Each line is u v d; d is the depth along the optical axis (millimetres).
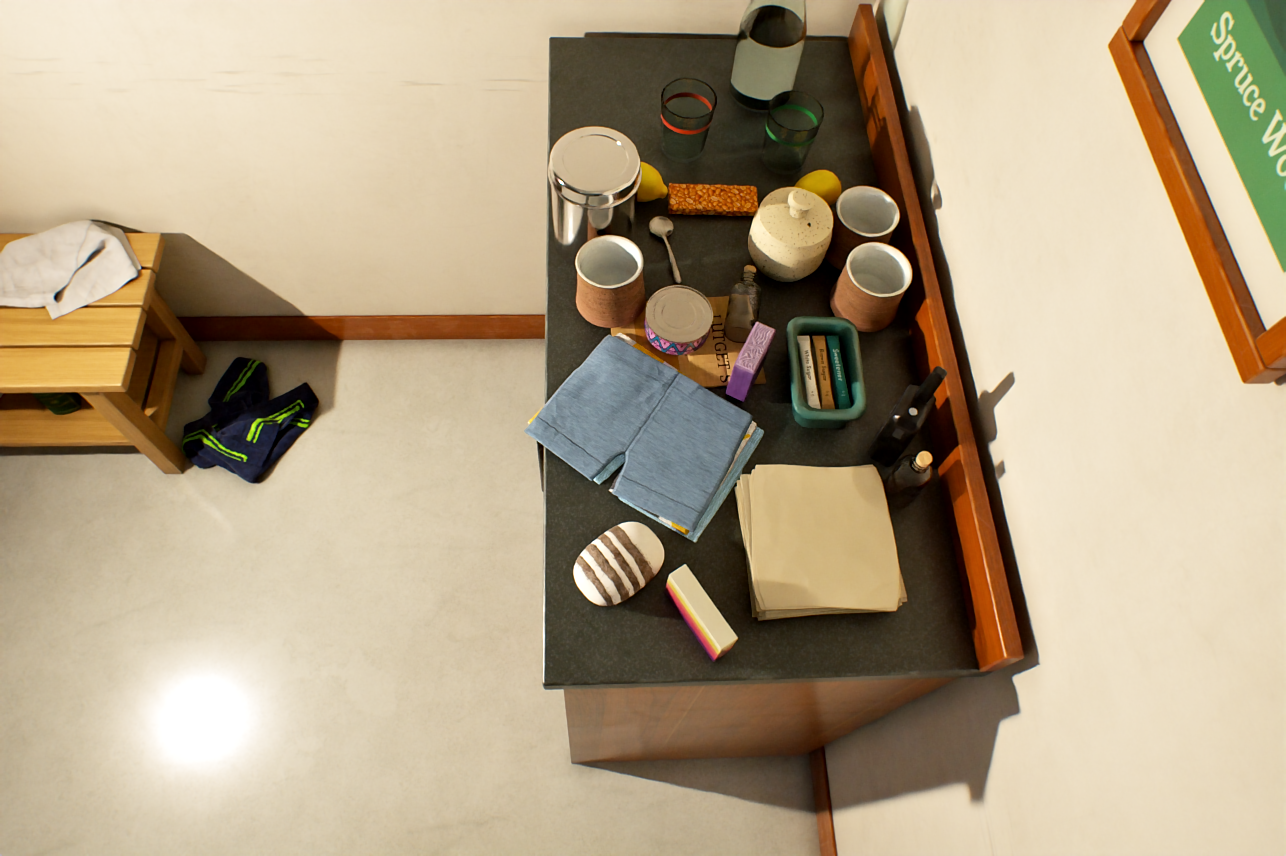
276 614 1838
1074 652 824
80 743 1707
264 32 1360
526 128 1562
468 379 2113
